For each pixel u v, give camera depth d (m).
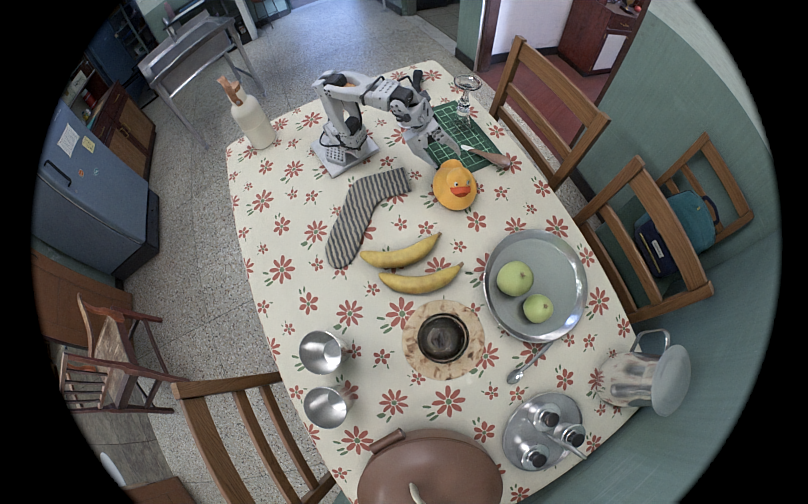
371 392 0.502
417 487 0.326
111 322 0.854
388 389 0.503
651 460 0.256
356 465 0.444
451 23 2.194
